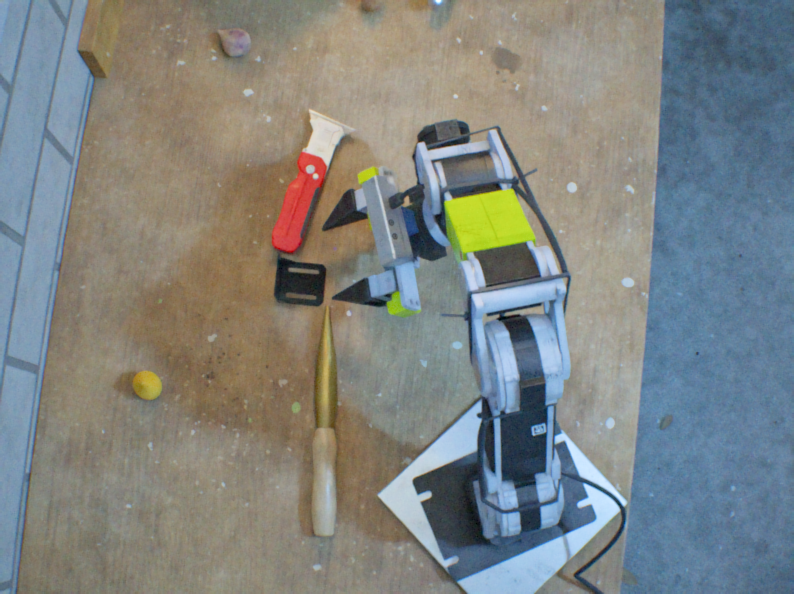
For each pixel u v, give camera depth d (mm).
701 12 2232
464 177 1007
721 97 2204
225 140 1263
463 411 1225
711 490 2077
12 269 1066
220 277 1238
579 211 1265
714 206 2166
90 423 1207
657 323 2124
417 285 1245
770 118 2201
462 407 1225
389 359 1231
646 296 1253
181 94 1270
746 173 2180
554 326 934
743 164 2183
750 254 2153
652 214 1268
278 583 1188
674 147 2182
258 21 1287
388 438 1217
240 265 1241
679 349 2118
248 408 1216
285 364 1225
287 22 1288
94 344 1221
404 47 1288
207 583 1185
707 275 2143
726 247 2154
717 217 2163
